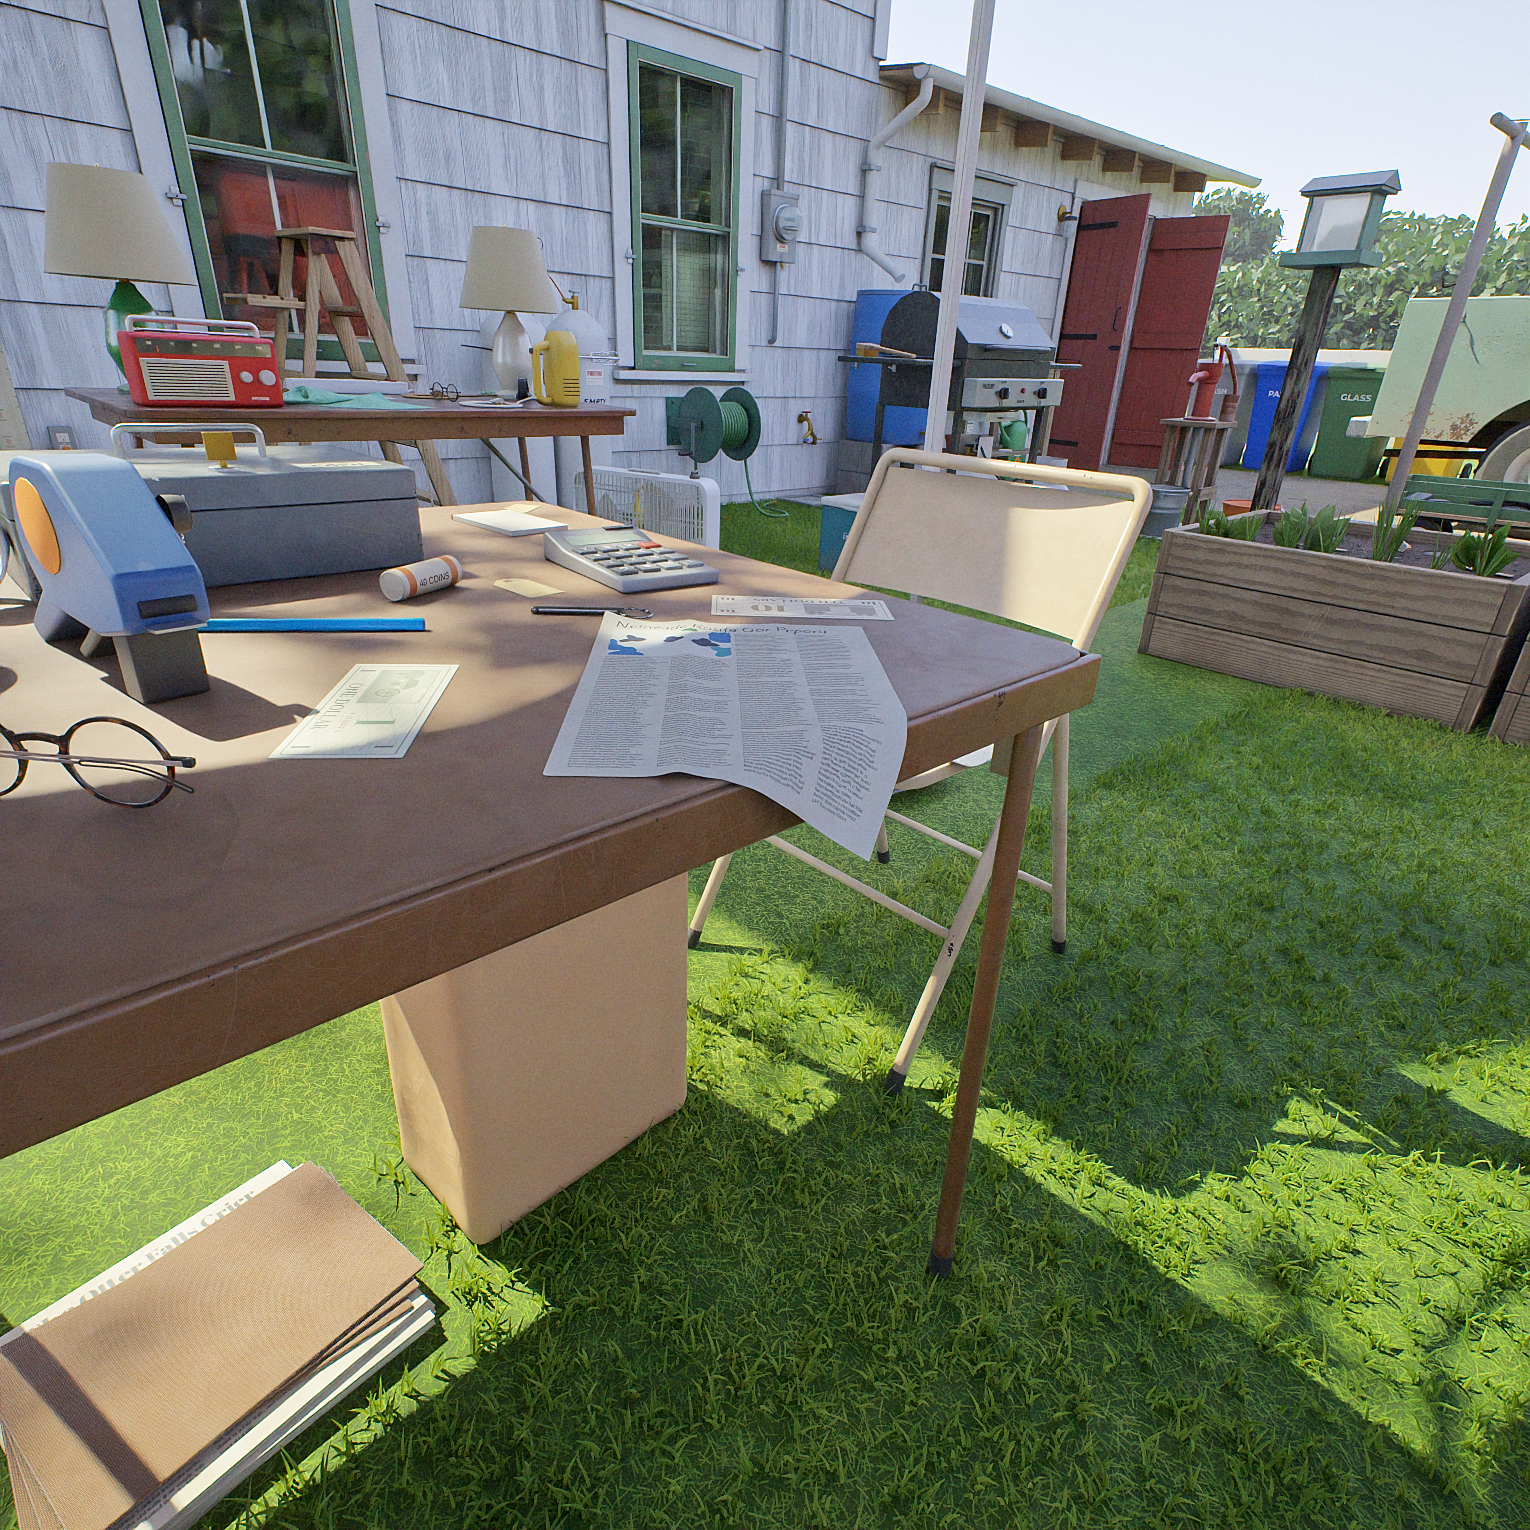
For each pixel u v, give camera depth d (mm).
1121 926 1660
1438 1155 1196
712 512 2950
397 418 2204
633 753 508
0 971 321
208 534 767
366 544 854
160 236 2058
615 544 940
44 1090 306
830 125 5493
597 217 4713
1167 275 8141
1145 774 2277
